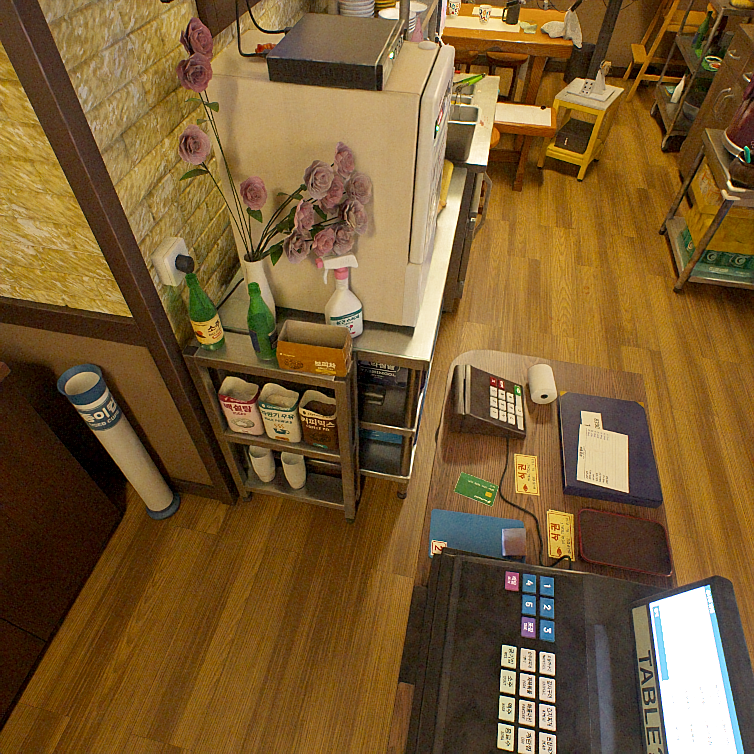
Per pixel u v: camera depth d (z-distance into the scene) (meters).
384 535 1.811
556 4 4.310
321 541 1.794
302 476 1.713
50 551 1.473
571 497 1.091
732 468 2.002
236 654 1.561
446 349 2.401
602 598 0.796
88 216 0.967
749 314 2.581
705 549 1.790
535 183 3.391
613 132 3.892
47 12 0.786
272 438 1.536
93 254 1.084
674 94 3.733
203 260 1.403
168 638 1.588
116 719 1.451
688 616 0.646
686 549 1.789
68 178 0.910
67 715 1.456
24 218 1.048
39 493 1.393
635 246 2.946
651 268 2.815
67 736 1.424
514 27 3.195
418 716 0.751
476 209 2.160
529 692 0.721
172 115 1.143
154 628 1.606
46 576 1.474
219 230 1.450
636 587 0.808
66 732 1.430
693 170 2.714
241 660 1.551
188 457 1.701
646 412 1.240
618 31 4.359
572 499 1.088
